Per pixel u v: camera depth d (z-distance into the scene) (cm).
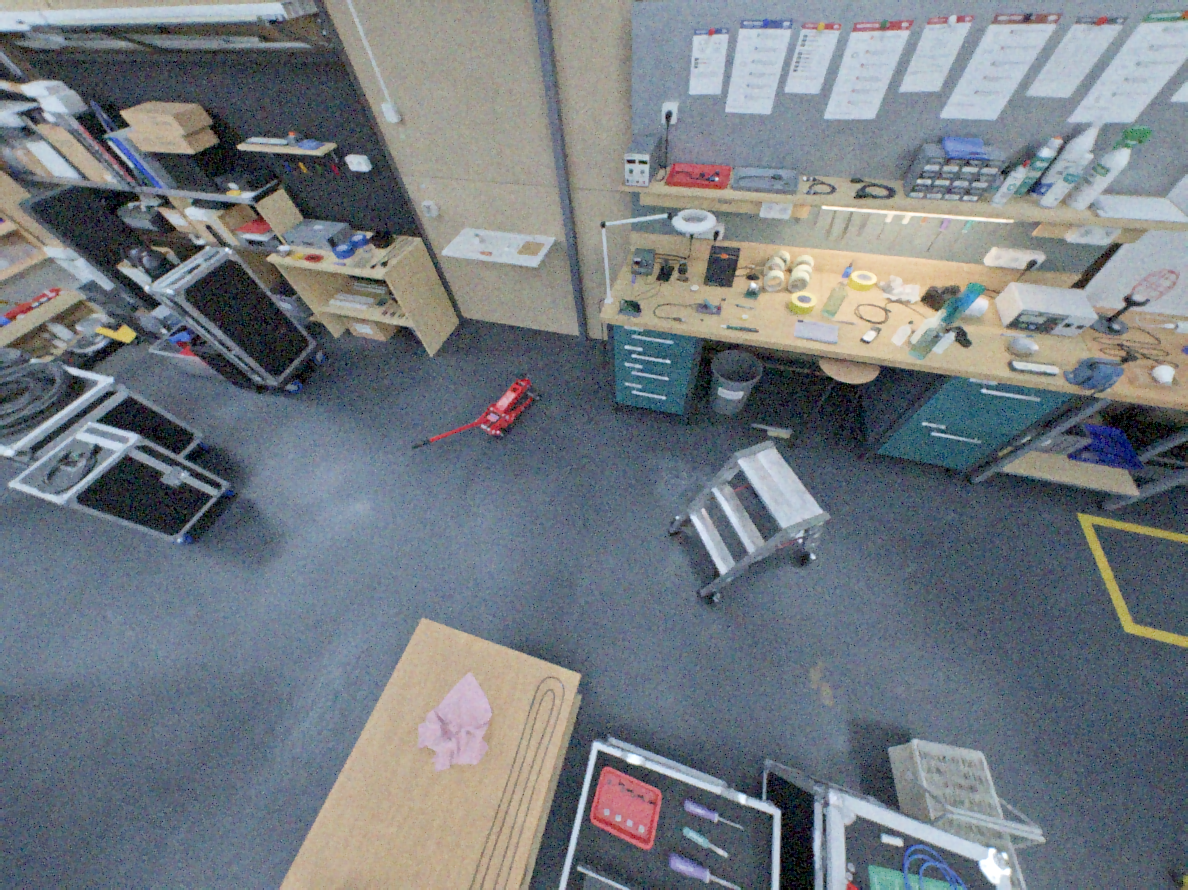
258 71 231.3
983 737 171.4
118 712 195.4
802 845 117.1
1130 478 214.0
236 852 163.5
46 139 289.5
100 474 197.7
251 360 284.7
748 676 189.2
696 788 114.8
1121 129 151.7
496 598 216.9
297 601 222.1
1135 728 170.5
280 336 302.2
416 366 330.9
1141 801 157.5
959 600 203.5
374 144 246.7
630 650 198.5
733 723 179.0
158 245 364.1
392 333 356.3
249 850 163.6
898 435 224.8
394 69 216.0
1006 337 187.4
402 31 200.9
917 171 168.3
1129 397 165.1
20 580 238.9
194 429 274.1
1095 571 208.0
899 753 161.5
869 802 119.6
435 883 102.8
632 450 269.1
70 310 371.5
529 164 235.9
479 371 323.1
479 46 196.5
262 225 305.2
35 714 197.0
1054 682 181.3
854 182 184.7
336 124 243.4
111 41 235.9
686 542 229.4
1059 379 170.8
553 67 191.5
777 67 165.2
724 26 160.2
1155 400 163.0
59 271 371.4
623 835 107.6
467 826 108.7
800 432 250.9
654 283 229.0
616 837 109.5
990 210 164.6
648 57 174.6
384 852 106.7
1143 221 153.4
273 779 176.6
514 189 251.4
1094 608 198.0
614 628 204.8
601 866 106.4
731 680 188.6
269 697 195.4
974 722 174.5
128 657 210.0
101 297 317.3
